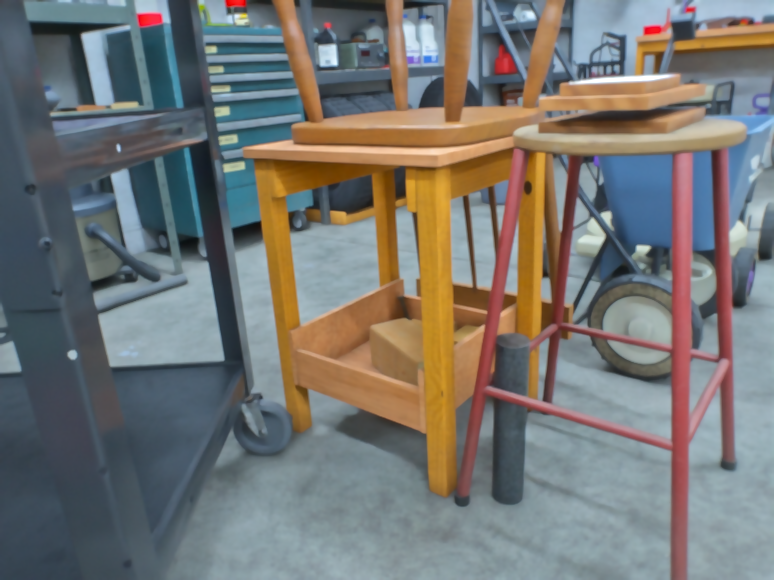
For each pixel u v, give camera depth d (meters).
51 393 0.561
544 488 1.062
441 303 0.932
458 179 0.984
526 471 1.110
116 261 2.299
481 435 1.228
